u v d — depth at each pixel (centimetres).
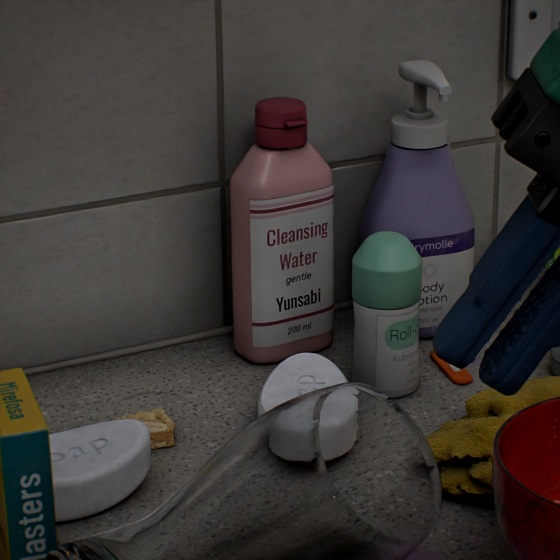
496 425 77.9
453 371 90.1
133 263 92.2
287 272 90.2
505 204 103.7
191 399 87.8
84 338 92.4
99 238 90.5
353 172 97.2
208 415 85.8
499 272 45.9
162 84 89.1
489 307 46.4
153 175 90.8
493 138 101.4
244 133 92.7
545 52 44.9
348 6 93.0
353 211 98.2
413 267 84.9
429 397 87.6
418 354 87.9
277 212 88.3
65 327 91.5
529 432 70.7
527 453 70.9
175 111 90.1
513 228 46.4
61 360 92.1
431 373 90.6
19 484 65.0
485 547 72.4
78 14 85.3
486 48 98.7
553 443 71.8
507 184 103.2
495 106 100.6
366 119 96.3
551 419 71.3
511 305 46.4
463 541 73.0
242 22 90.1
